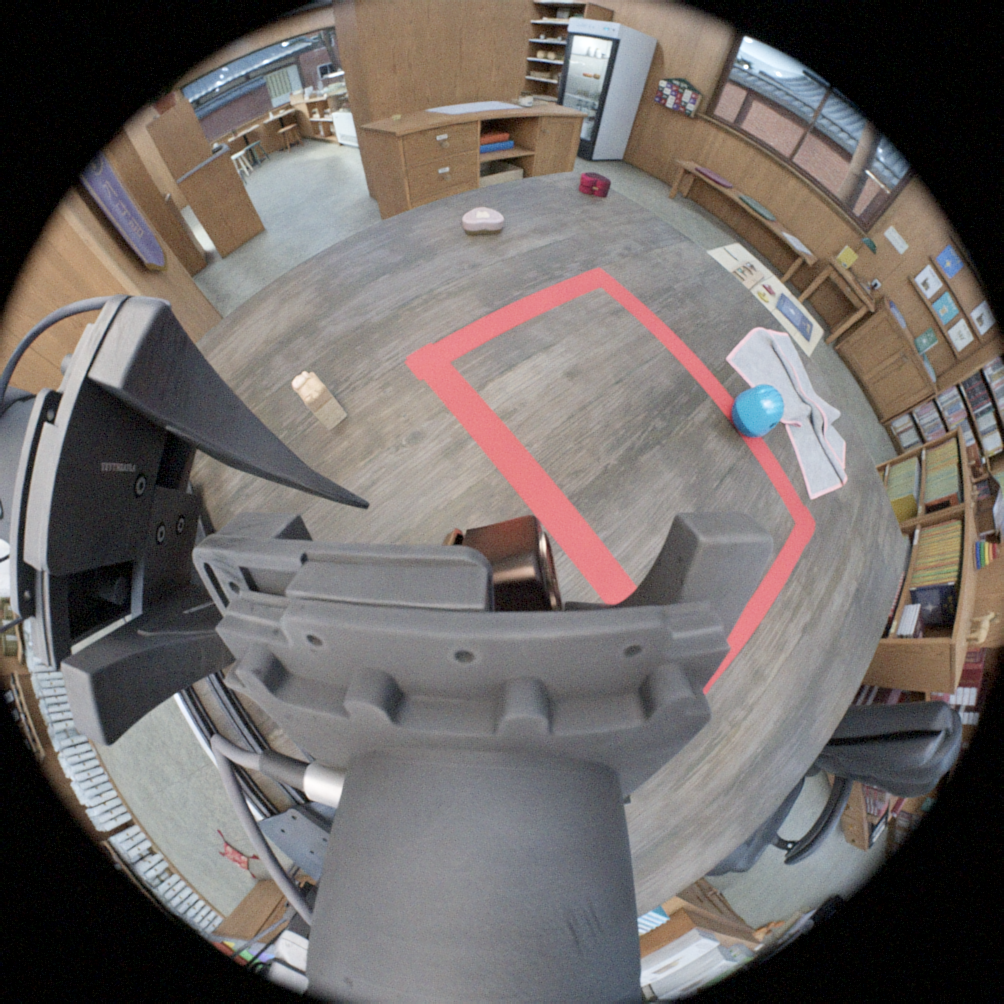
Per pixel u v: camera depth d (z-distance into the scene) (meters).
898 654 0.424
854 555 0.322
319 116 1.821
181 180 0.733
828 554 0.320
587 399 0.349
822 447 0.359
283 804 0.221
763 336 0.396
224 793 0.799
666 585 0.062
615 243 0.431
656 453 0.338
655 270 0.419
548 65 1.382
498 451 0.330
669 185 2.066
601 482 0.327
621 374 0.360
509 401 0.344
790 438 0.357
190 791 0.751
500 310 0.374
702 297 0.412
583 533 0.314
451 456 0.327
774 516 0.328
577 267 0.405
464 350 0.357
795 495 0.337
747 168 1.282
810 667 0.281
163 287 0.678
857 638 0.289
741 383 0.373
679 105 1.125
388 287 0.382
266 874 0.655
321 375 0.345
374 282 0.384
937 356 0.754
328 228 1.622
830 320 1.680
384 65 0.596
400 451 0.326
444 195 1.345
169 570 0.082
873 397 1.472
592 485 0.326
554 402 0.346
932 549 0.463
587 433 0.339
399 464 0.323
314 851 0.180
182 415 0.053
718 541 0.050
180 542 0.091
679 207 1.924
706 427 0.350
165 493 0.074
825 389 0.395
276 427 0.328
